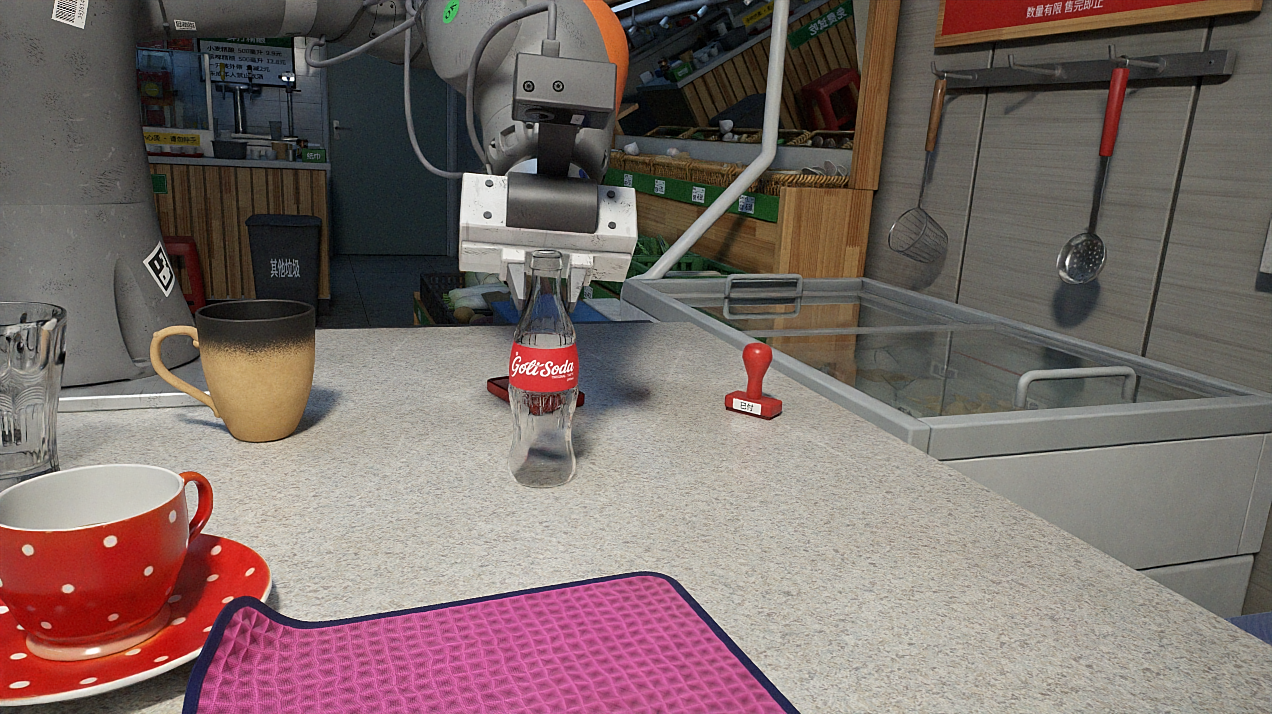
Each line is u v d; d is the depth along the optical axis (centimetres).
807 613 50.2
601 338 114.1
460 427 77.8
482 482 66.1
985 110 162.1
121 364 81.2
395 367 95.6
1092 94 139.5
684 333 119.6
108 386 79.7
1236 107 118.5
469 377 93.3
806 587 53.1
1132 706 43.6
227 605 41.7
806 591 52.7
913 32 179.5
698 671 43.8
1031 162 151.4
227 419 70.5
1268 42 114.5
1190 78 124.3
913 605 51.8
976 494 69.0
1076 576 56.5
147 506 46.6
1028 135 151.9
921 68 177.5
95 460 66.6
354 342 105.3
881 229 191.4
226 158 470.2
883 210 190.5
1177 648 49.0
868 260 196.2
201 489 48.5
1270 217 114.8
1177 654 48.4
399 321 502.2
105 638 41.9
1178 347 127.1
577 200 63.1
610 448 74.6
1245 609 119.6
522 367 63.2
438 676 42.4
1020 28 149.8
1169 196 127.7
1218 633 50.8
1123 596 54.3
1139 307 132.8
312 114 691.8
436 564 53.5
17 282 77.3
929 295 177.2
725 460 73.3
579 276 64.5
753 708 41.3
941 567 56.7
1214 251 121.8
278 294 464.1
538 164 64.3
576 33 69.5
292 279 463.8
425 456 70.6
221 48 658.3
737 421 83.5
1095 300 140.0
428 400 84.9
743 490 67.2
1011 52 155.0
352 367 94.7
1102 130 137.9
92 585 39.8
